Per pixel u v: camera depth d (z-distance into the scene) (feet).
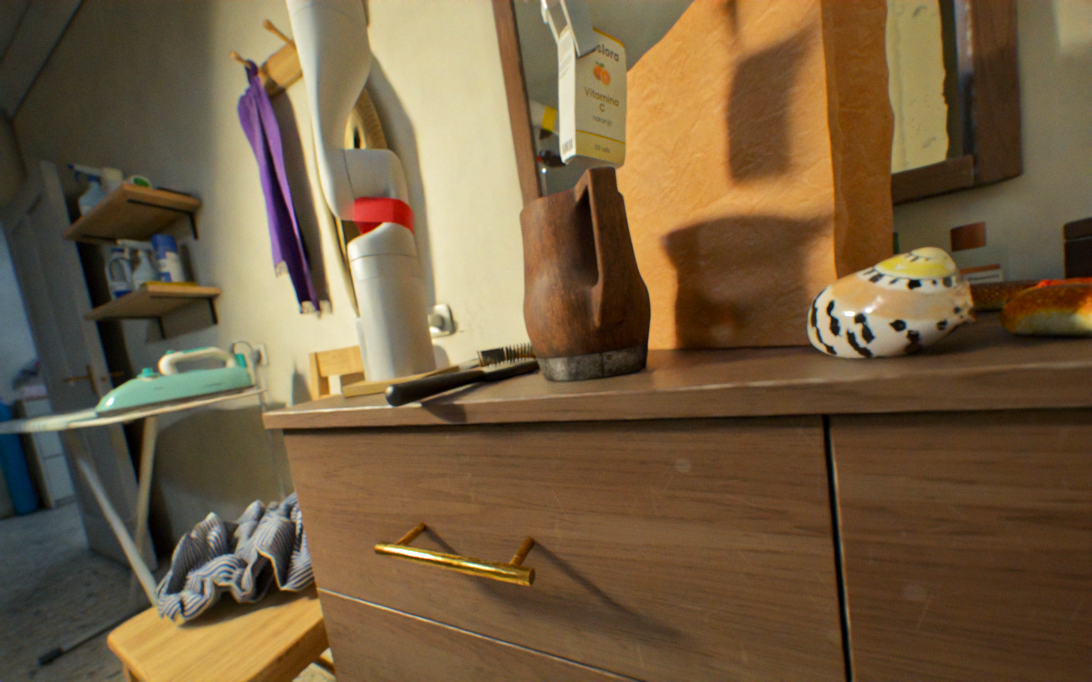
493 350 1.328
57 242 4.904
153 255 4.715
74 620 4.423
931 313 0.607
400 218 1.457
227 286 4.063
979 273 1.307
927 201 1.577
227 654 1.752
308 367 3.635
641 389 0.741
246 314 3.979
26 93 5.749
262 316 3.853
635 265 1.006
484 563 0.866
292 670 1.802
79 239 4.418
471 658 1.116
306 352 3.614
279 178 3.085
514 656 1.038
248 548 2.263
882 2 1.040
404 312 1.476
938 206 1.565
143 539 3.913
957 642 0.606
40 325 6.007
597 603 0.895
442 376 1.091
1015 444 0.544
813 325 0.774
